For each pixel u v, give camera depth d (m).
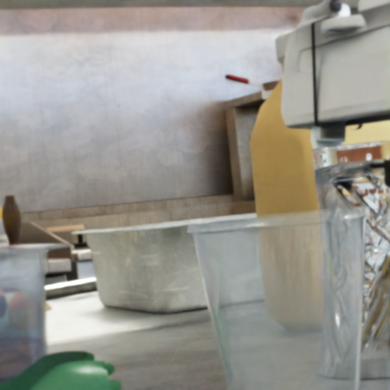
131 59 4.229
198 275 1.203
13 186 3.983
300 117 0.753
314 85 0.725
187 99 4.333
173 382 0.722
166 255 1.187
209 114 4.375
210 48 4.393
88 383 0.561
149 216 4.014
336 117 0.705
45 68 4.063
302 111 0.749
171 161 4.287
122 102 4.203
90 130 4.136
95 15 4.168
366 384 0.641
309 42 0.742
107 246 1.304
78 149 4.109
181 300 1.194
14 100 4.000
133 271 1.240
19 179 3.995
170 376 0.750
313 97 0.729
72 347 0.970
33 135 4.029
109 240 1.291
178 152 4.303
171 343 0.935
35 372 0.612
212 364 0.788
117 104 4.190
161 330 1.044
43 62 4.060
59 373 0.561
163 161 4.271
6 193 3.969
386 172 0.659
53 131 4.066
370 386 0.633
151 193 4.240
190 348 0.890
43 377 0.561
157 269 1.191
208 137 4.368
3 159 3.970
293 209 0.900
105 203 4.149
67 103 4.097
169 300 1.191
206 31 4.389
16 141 3.997
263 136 0.937
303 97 0.748
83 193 4.110
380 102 0.650
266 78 4.507
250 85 4.470
